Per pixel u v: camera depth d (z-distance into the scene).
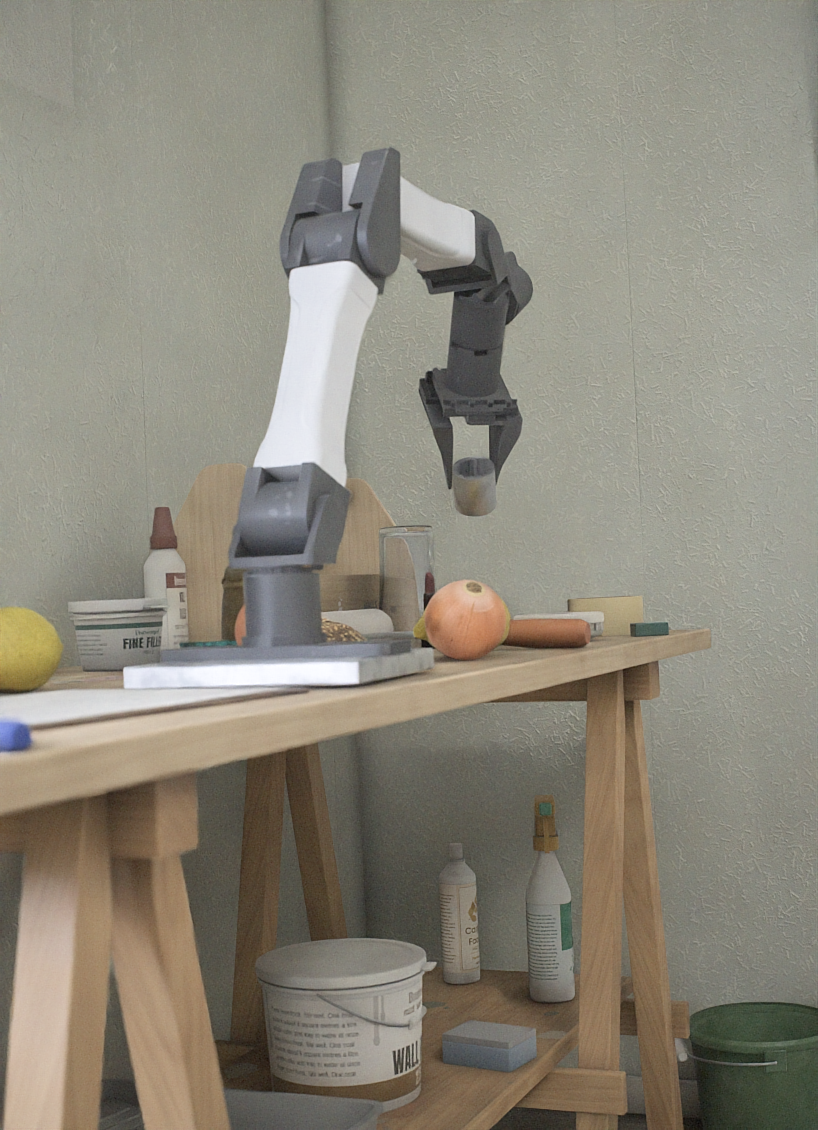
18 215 1.859
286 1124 1.516
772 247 2.392
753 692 2.407
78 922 0.880
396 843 2.636
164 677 1.211
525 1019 1.979
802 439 2.377
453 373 1.667
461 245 1.554
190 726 0.900
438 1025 1.970
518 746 2.553
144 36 2.136
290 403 1.317
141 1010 0.976
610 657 1.701
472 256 1.568
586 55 2.504
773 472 2.394
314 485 1.277
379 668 1.211
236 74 2.376
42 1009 0.874
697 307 2.438
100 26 2.036
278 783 2.094
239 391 2.344
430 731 2.612
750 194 2.405
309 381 1.319
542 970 2.048
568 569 2.520
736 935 2.417
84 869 0.888
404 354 2.628
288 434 1.305
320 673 1.174
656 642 1.888
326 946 1.775
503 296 1.644
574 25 2.511
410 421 2.624
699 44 2.433
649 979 2.059
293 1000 1.638
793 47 2.377
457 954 2.170
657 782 2.465
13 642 1.272
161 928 0.959
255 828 2.071
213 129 2.304
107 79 2.047
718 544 2.427
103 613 1.653
